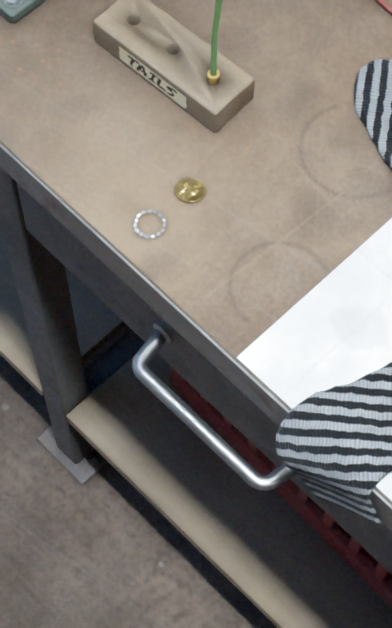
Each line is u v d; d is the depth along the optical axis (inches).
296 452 37.52
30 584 71.23
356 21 42.74
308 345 38.23
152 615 70.65
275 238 39.61
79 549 72.02
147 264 39.23
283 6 42.94
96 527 72.52
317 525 63.68
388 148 40.69
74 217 40.10
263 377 37.83
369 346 38.24
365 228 39.77
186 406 42.58
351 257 39.35
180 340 43.10
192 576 71.50
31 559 71.77
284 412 37.75
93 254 43.87
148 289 39.44
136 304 44.02
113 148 40.77
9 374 75.99
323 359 38.07
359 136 41.03
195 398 65.72
